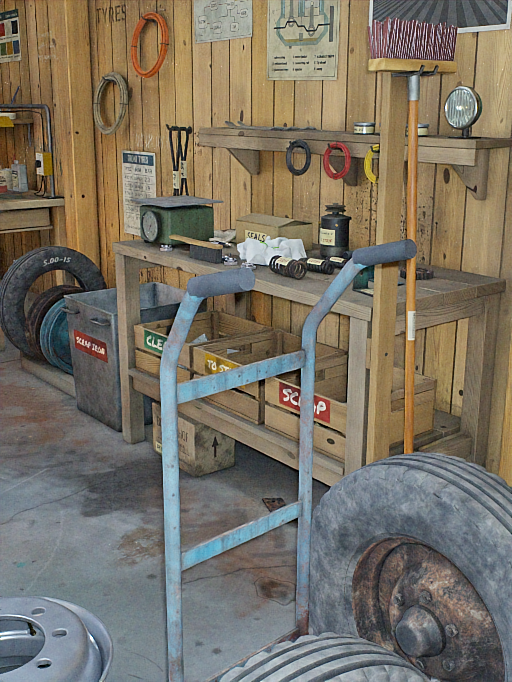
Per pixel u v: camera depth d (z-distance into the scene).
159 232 3.281
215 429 3.105
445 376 3.040
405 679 1.208
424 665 1.760
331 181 3.318
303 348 1.629
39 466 3.385
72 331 3.881
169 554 1.489
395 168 2.249
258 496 3.137
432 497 1.620
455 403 3.024
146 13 4.107
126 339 3.477
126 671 2.171
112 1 4.326
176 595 1.512
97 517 2.973
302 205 3.475
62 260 4.456
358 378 2.446
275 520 1.671
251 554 2.735
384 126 2.206
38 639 2.121
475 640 1.674
